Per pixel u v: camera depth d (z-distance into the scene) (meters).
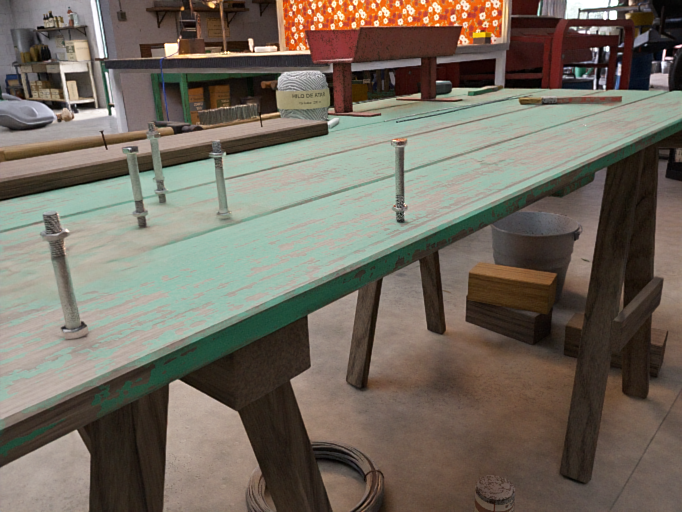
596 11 11.067
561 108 1.272
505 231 2.060
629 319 1.231
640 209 1.323
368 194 0.614
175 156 0.810
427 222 0.510
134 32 5.689
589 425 1.259
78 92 11.399
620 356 1.706
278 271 0.413
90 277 0.416
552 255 2.041
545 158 0.757
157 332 0.330
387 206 0.566
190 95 5.831
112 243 0.490
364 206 0.569
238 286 0.390
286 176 0.716
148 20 5.772
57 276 0.316
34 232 0.530
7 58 12.437
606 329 1.226
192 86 6.244
